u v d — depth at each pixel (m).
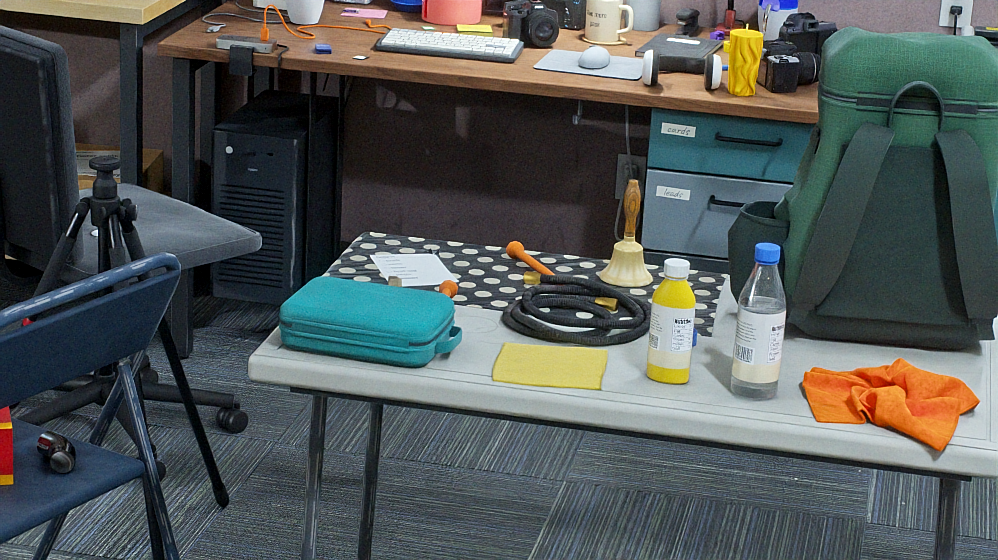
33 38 4.062
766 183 4.597
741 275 3.243
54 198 4.105
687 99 4.545
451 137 5.435
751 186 4.605
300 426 4.698
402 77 4.659
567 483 4.494
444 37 4.842
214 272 5.002
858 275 3.141
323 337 3.036
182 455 4.524
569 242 5.456
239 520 4.249
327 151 5.123
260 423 4.702
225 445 4.583
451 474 4.505
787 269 3.199
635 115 5.320
